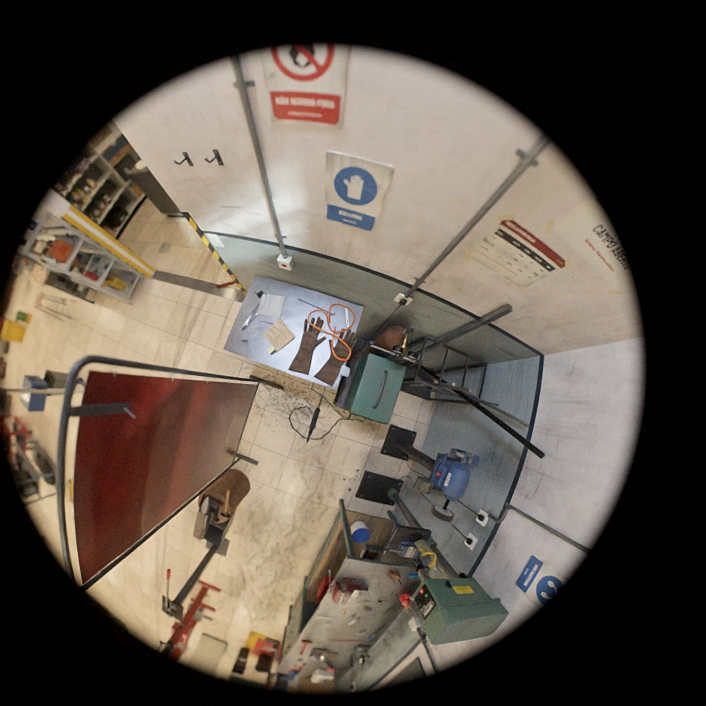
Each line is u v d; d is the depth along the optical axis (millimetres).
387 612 981
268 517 1912
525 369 980
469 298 783
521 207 317
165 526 1866
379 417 1227
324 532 1895
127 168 1745
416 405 2044
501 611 404
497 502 845
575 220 244
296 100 266
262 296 1259
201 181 572
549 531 475
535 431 790
